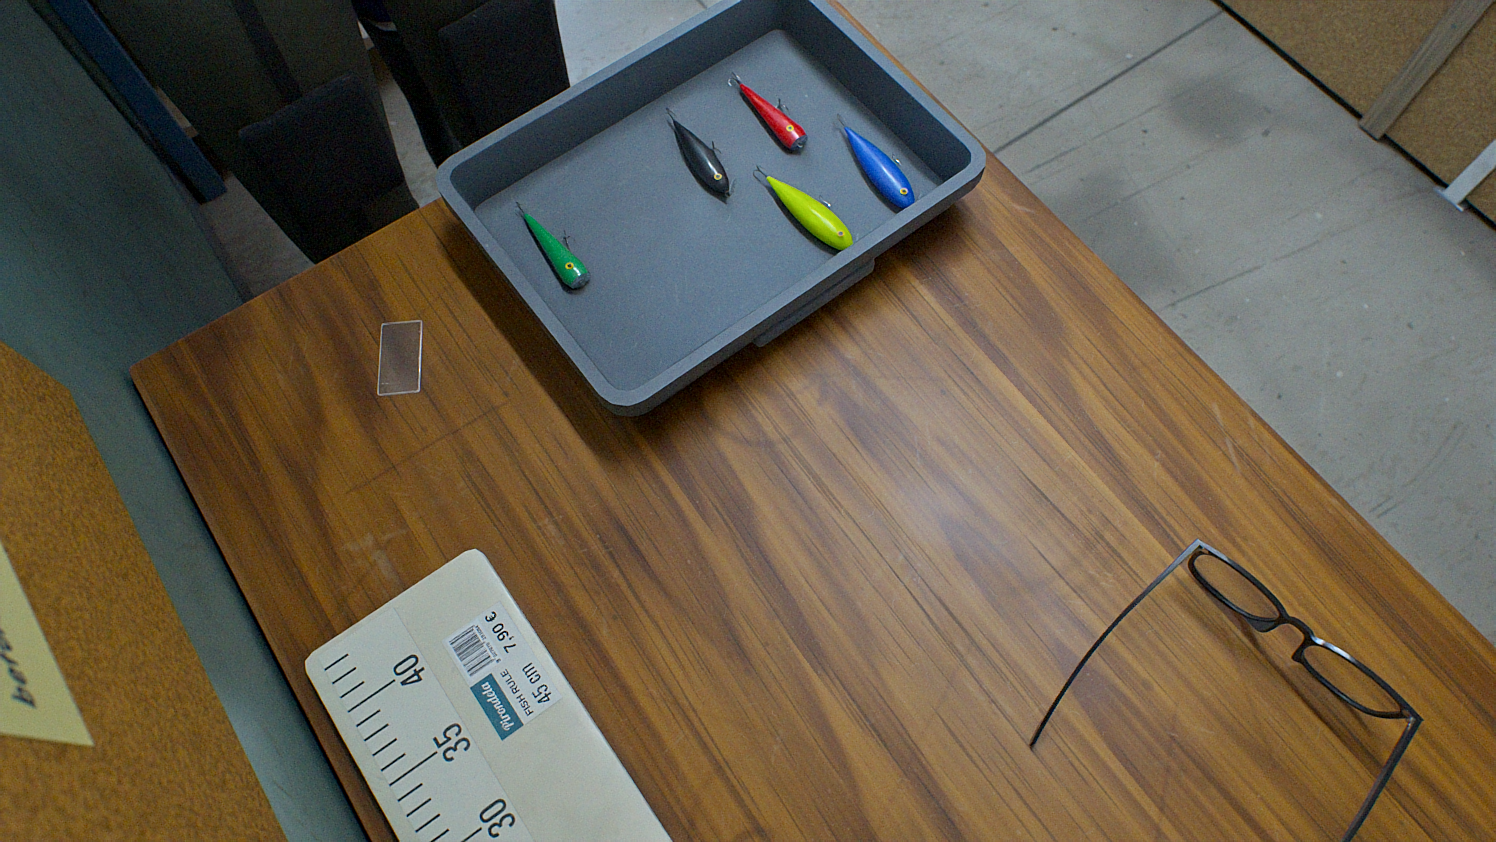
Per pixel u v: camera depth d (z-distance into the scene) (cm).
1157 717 59.0
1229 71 187.4
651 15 195.3
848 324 69.9
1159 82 186.6
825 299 67.7
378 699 58.9
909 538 63.6
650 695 60.0
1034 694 59.7
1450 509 152.6
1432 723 58.6
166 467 65.9
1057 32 191.9
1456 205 174.0
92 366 64.3
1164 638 60.9
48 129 97.4
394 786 57.0
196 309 113.7
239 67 83.5
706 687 60.1
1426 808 56.8
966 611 61.7
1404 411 159.2
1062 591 62.1
